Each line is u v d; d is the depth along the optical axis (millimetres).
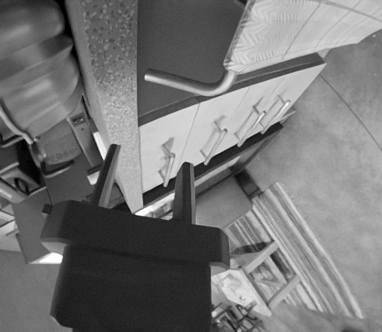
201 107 397
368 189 776
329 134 863
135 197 505
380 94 590
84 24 111
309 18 133
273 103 645
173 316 87
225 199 1352
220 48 478
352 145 779
